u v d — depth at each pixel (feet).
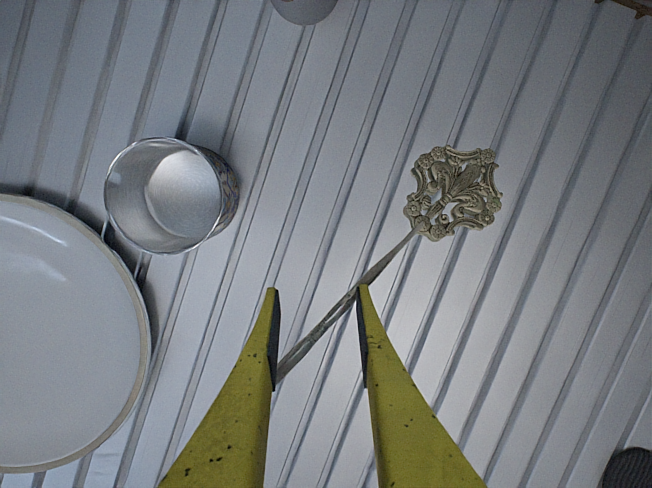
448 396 1.449
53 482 1.475
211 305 1.395
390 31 1.286
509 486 1.499
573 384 1.451
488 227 1.372
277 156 1.332
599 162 1.348
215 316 1.441
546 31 1.295
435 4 1.277
